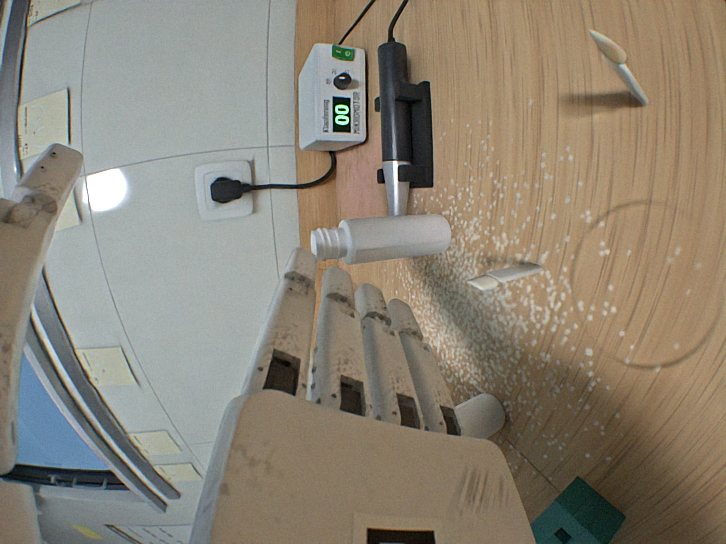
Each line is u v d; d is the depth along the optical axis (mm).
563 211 93
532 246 111
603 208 75
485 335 149
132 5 183
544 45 75
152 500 457
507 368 134
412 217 163
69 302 291
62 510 357
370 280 316
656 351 57
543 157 96
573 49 64
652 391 57
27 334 244
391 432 51
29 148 186
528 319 118
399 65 154
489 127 121
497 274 98
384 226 151
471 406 138
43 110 179
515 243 121
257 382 54
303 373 63
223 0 238
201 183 326
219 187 314
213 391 451
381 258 158
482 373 154
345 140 250
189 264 365
